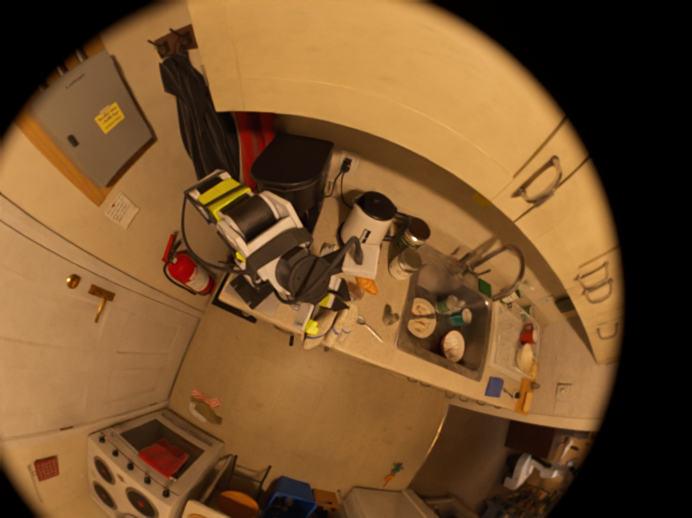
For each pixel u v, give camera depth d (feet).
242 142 1.768
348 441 4.364
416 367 1.990
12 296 0.591
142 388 3.387
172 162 2.148
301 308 1.144
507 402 1.735
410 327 2.608
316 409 4.611
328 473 4.132
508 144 0.323
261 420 4.556
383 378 4.747
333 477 4.090
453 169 0.661
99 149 0.902
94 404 2.006
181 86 0.996
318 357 4.925
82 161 0.806
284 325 2.137
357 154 1.746
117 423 2.602
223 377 4.827
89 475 1.467
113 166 1.176
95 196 1.294
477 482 3.369
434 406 4.461
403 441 4.264
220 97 0.722
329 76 0.506
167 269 3.201
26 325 0.813
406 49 0.225
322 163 1.382
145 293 2.807
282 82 0.585
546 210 0.374
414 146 0.680
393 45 0.233
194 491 2.655
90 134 0.703
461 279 2.229
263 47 0.389
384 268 2.277
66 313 1.414
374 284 2.083
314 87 0.578
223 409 4.622
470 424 4.169
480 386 1.863
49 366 1.158
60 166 0.679
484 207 1.393
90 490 1.341
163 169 2.075
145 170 1.803
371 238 1.912
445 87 0.306
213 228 4.080
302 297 0.683
